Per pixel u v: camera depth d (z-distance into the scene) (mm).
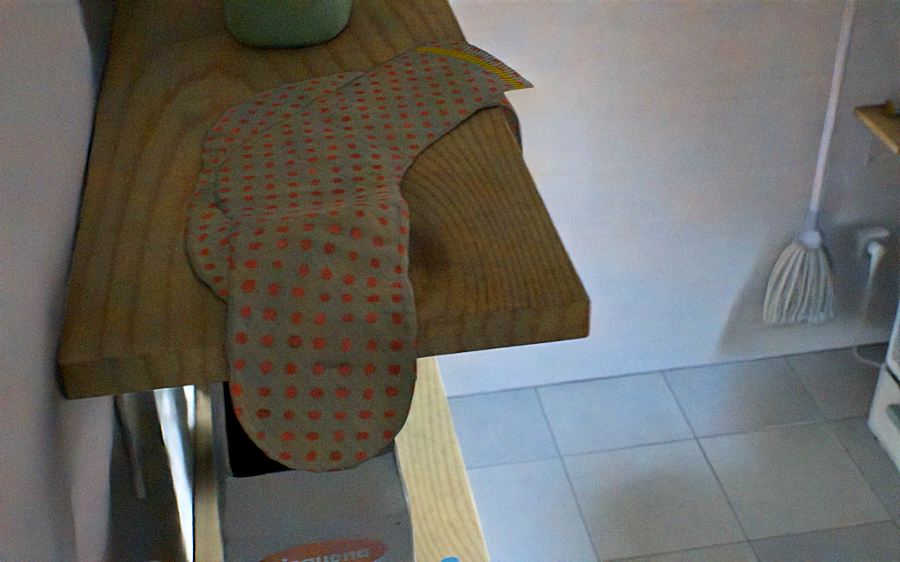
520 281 437
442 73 578
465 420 2852
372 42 624
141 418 607
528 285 435
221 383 532
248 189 488
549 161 2595
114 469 506
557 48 2446
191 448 849
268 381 412
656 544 2512
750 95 2588
